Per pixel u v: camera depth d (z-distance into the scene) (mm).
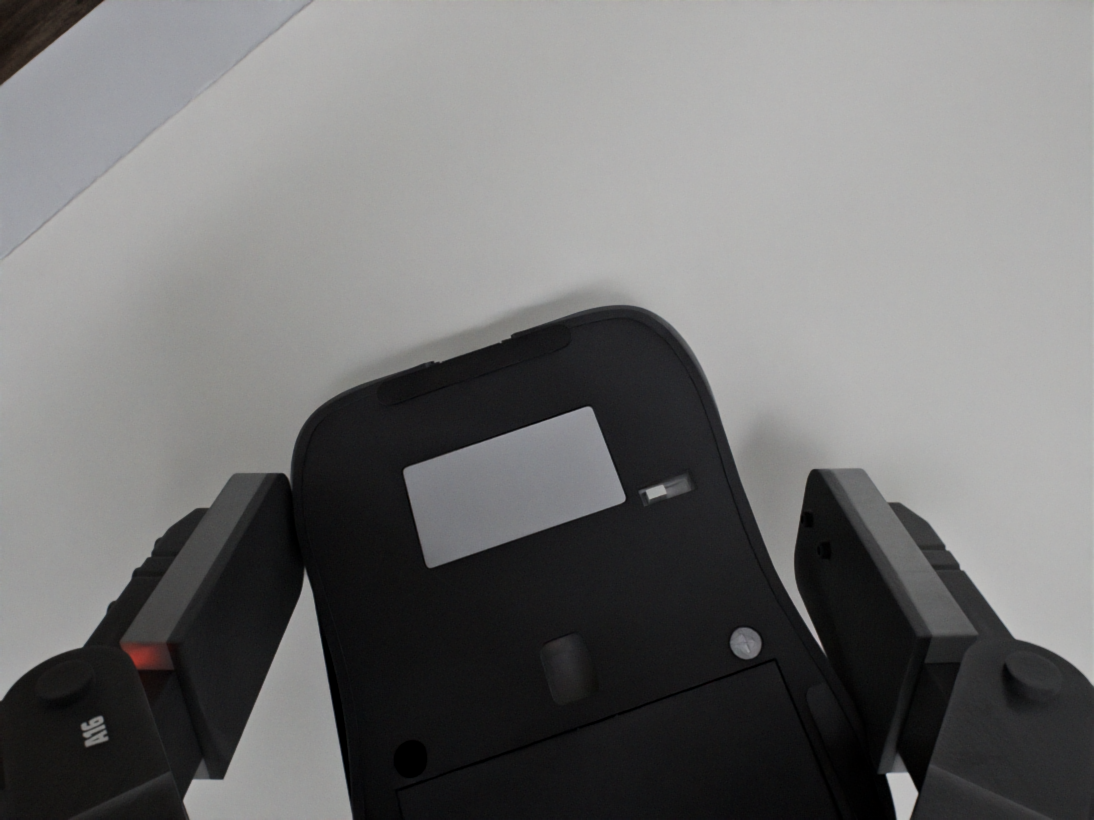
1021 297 144
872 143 148
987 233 146
